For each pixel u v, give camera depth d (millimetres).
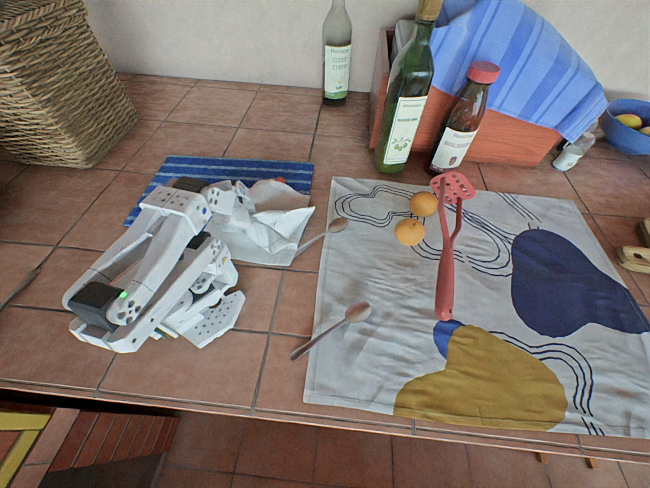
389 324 391
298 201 515
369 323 390
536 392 345
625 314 412
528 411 332
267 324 386
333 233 487
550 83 481
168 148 620
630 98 762
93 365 347
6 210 495
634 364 369
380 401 333
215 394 333
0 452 494
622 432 323
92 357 353
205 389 335
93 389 332
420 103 463
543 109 510
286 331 381
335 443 1113
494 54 467
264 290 417
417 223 441
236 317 387
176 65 808
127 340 214
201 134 657
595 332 394
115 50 790
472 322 396
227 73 812
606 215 541
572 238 499
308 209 472
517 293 428
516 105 506
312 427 1143
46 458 568
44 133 537
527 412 332
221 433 1120
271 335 377
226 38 737
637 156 663
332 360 359
